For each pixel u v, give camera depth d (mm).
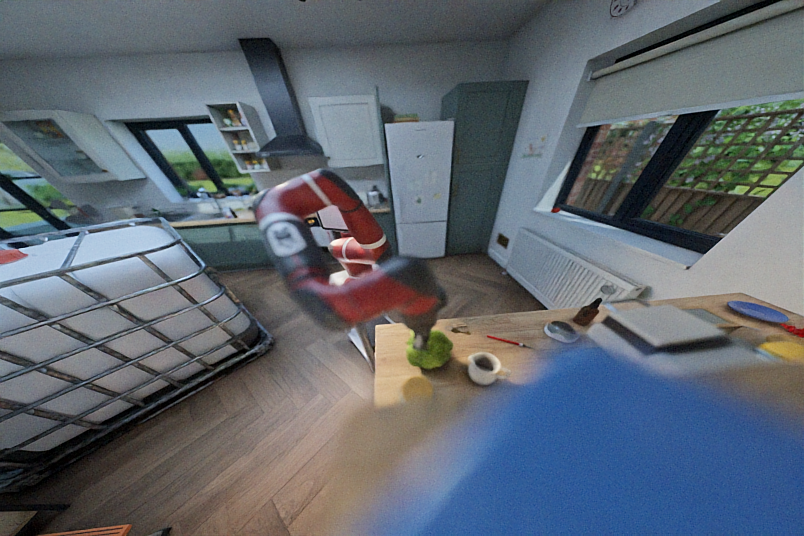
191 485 984
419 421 159
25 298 801
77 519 906
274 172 2557
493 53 2034
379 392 558
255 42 1715
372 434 153
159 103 2071
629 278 1188
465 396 173
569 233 1595
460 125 1931
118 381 1091
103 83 1949
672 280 1040
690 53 940
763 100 774
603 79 1302
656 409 69
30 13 1305
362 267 1051
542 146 1734
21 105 1999
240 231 2463
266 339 1638
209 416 1248
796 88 716
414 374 598
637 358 86
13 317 800
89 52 1774
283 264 342
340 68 2014
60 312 866
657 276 1097
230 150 2121
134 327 1033
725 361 338
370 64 2013
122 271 951
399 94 2177
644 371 80
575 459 59
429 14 1537
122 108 2072
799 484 53
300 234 399
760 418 65
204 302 1193
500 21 1673
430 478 58
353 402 1276
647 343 374
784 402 158
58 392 940
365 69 2033
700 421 65
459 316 1885
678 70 982
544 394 75
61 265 879
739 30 812
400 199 2299
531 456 60
